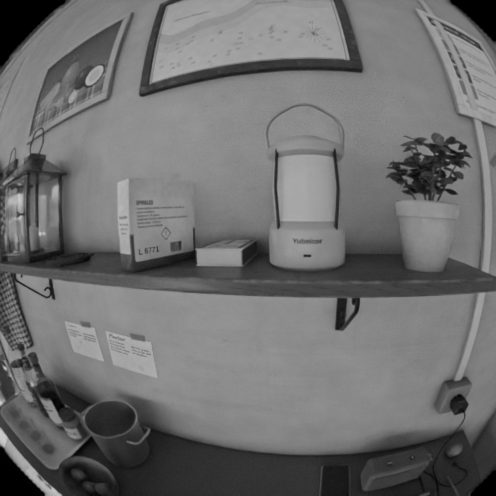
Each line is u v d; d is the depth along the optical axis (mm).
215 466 501
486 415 425
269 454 550
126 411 557
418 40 326
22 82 544
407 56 346
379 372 468
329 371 487
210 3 384
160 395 583
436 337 434
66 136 517
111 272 325
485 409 424
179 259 395
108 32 435
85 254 433
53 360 680
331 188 304
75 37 463
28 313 672
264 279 284
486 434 395
